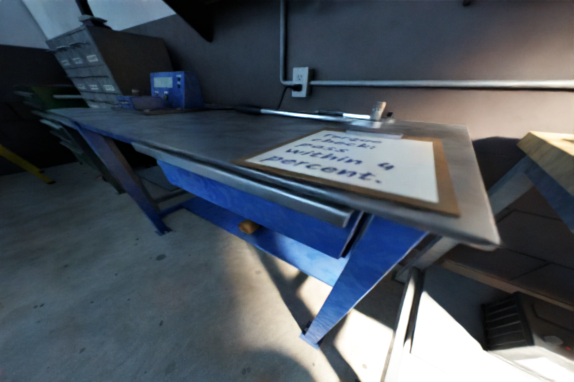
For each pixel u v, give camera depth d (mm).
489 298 684
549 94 435
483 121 520
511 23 408
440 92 532
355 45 572
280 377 618
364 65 589
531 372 498
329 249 265
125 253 1062
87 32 746
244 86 879
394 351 555
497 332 548
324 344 700
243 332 730
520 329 489
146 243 1132
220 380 610
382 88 599
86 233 1199
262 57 751
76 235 1182
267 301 837
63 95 1255
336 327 751
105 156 798
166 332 726
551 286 673
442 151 284
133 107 609
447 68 498
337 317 423
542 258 641
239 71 846
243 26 719
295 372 630
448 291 706
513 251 674
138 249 1090
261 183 219
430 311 641
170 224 1291
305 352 678
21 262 997
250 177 233
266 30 683
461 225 133
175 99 680
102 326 740
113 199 1560
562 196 310
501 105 485
